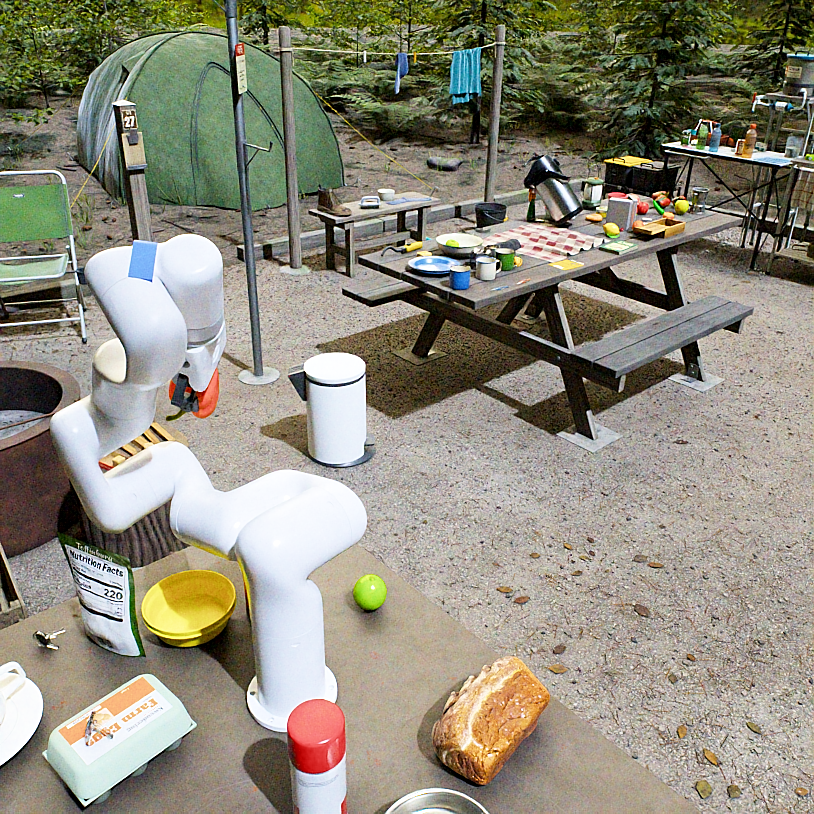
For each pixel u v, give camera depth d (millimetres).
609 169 6799
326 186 7835
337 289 5398
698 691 2337
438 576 2768
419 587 2715
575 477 3362
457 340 4658
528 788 984
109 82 7941
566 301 5302
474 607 2633
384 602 1276
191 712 1073
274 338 4614
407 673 1145
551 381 4194
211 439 3566
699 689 2344
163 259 903
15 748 990
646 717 2248
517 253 3704
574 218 4318
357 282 5531
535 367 4347
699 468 3452
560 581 2761
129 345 864
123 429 1070
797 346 4709
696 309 3976
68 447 1030
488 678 1031
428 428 3707
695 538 3002
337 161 7898
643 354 3456
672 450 3584
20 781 974
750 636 2546
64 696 1092
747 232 6500
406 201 5815
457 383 4144
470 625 2558
